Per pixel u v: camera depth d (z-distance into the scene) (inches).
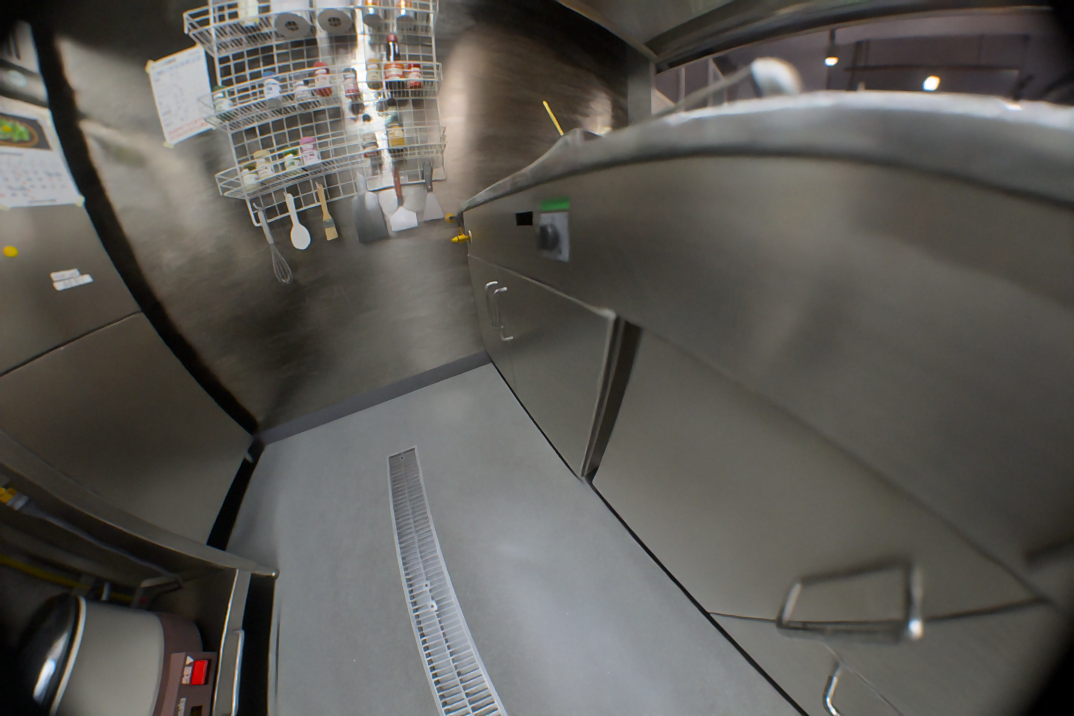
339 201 19.98
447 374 43.94
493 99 22.42
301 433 29.00
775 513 4.85
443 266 33.54
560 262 13.35
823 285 2.92
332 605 9.40
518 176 12.76
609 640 9.60
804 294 3.42
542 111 26.73
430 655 8.49
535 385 24.27
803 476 4.00
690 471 9.06
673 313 7.73
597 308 11.58
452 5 10.48
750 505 5.95
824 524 3.02
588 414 15.70
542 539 19.11
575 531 19.66
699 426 8.18
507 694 5.97
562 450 23.70
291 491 19.14
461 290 37.37
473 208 25.15
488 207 20.61
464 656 8.94
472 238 29.77
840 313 2.67
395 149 18.14
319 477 22.46
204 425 12.40
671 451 10.09
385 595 12.06
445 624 11.38
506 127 26.07
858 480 2.31
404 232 27.47
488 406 37.60
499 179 30.65
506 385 42.19
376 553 15.73
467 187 28.90
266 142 10.26
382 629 9.09
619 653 8.45
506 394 40.07
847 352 2.64
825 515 3.06
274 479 19.75
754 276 4.57
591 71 24.79
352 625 8.48
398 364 36.81
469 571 15.81
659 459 11.09
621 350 12.24
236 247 13.38
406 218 25.13
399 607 11.38
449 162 25.40
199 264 10.34
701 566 8.78
